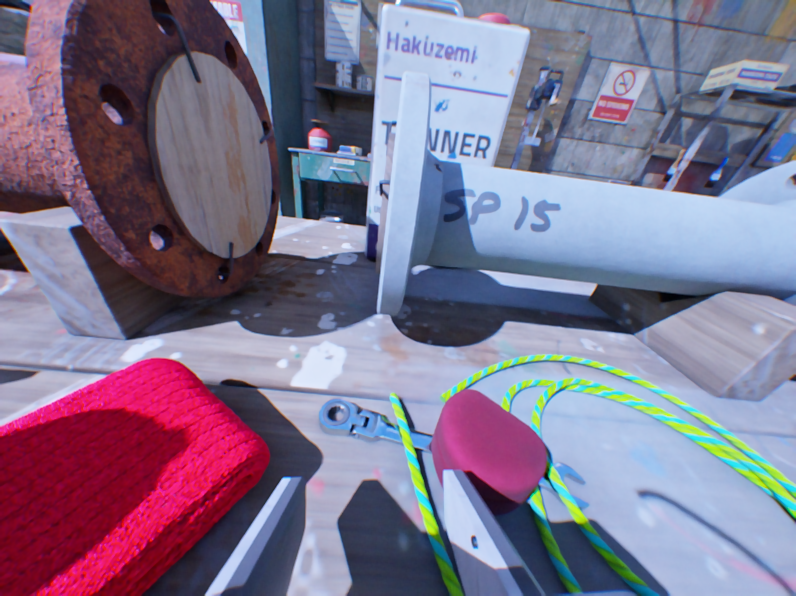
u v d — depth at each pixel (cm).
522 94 179.3
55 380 16.3
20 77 15.7
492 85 29.3
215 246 20.3
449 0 29.2
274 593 6.7
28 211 19.9
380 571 10.7
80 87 11.1
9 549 7.8
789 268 20.4
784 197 24.6
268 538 6.8
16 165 16.4
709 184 200.0
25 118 15.5
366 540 11.4
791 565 12.5
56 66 10.6
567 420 18.2
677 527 13.2
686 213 19.7
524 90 178.1
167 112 14.8
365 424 16.2
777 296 22.5
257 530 7.1
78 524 8.4
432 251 20.7
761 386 21.3
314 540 11.2
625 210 19.3
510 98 30.0
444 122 31.0
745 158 195.3
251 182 24.5
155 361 14.0
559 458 15.8
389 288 16.8
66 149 11.3
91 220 12.9
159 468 9.9
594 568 11.5
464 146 32.3
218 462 10.3
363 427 15.4
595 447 16.6
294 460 13.9
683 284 22.0
